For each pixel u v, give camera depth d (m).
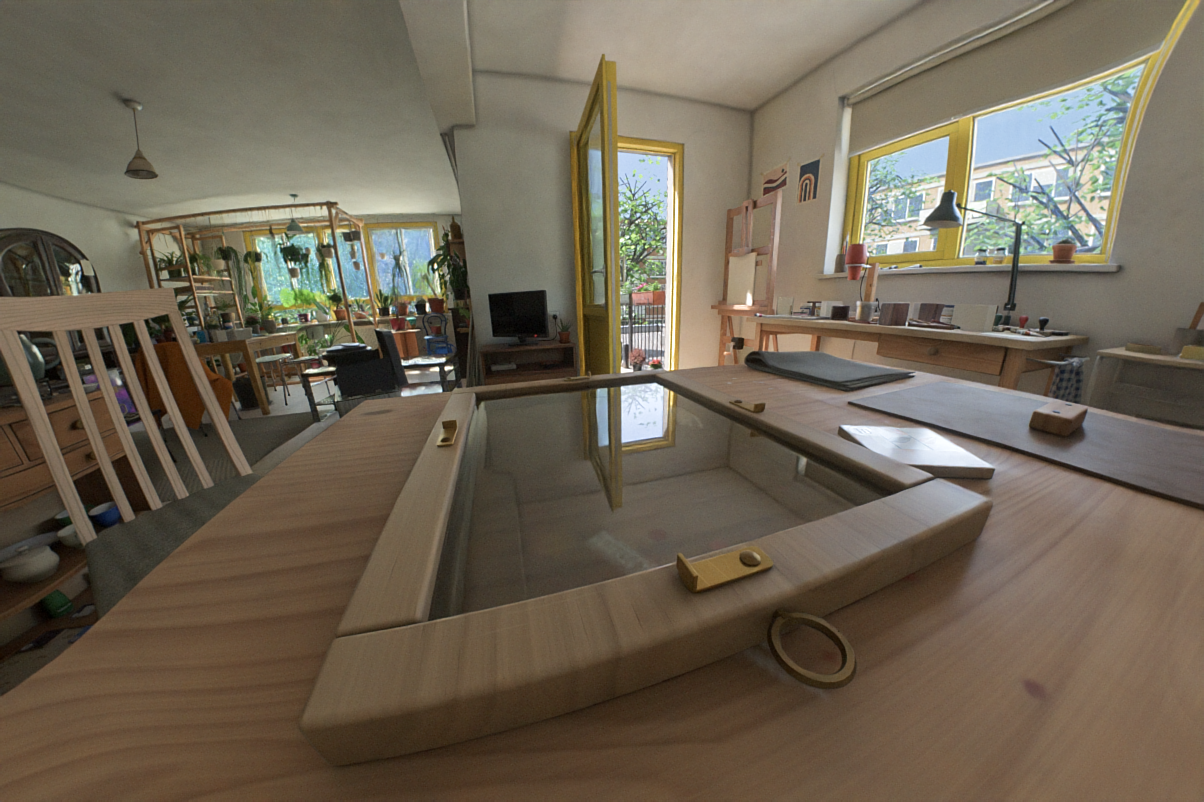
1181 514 0.105
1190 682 0.055
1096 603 0.078
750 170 2.735
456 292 2.683
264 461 1.967
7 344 0.424
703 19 1.629
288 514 0.149
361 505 0.158
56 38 1.088
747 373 0.417
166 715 0.060
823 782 0.055
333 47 1.603
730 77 2.150
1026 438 0.190
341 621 0.077
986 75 1.221
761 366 0.434
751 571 0.088
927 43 1.359
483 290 2.431
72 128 1.575
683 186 2.629
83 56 1.171
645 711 0.072
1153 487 0.121
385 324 5.458
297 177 3.278
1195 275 0.754
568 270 2.563
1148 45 0.792
